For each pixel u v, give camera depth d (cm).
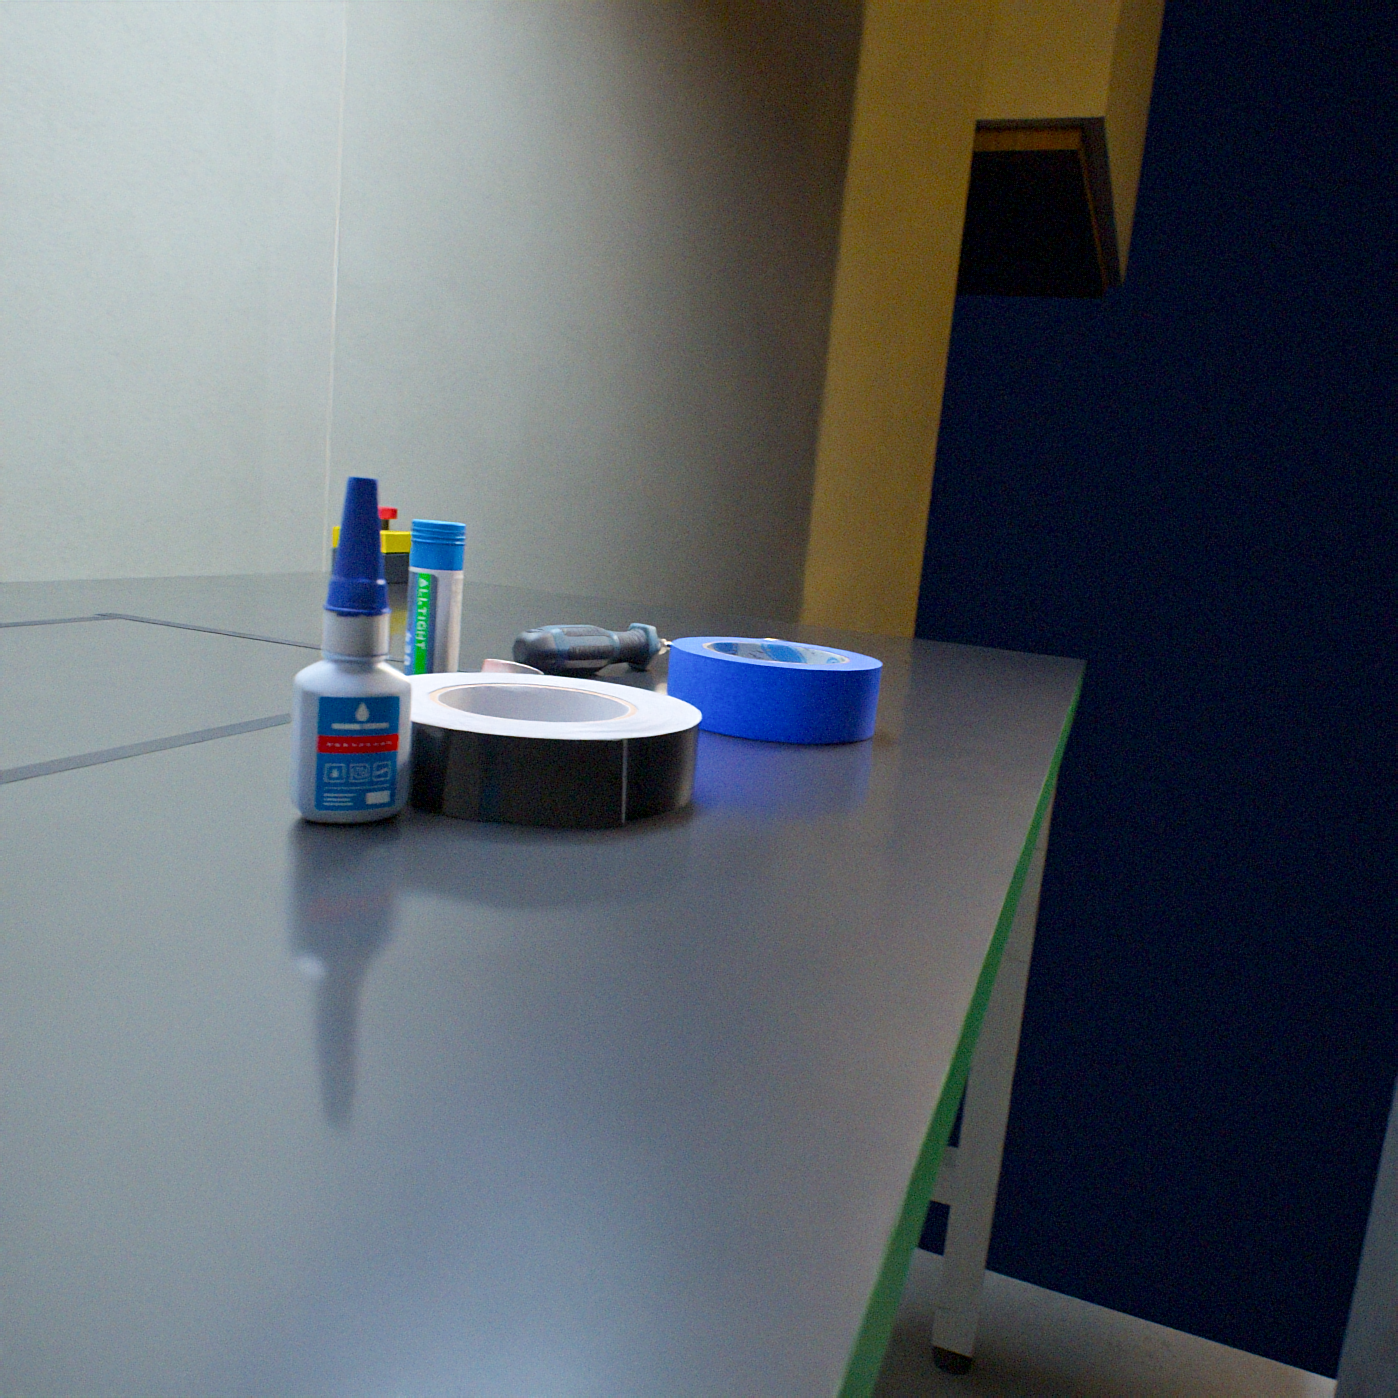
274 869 32.7
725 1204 19.0
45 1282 15.8
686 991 27.1
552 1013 25.3
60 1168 18.3
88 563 116.4
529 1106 21.4
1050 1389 118.4
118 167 113.1
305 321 140.2
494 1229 17.8
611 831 39.5
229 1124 19.9
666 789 42.1
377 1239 17.3
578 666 72.1
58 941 26.6
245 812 37.7
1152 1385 120.3
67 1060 21.5
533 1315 16.0
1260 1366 124.7
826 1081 23.4
